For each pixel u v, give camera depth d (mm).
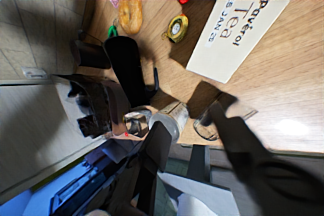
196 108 218
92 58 283
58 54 424
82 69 533
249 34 89
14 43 315
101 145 1795
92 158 3118
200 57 119
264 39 127
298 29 110
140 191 59
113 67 214
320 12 99
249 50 92
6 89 468
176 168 1339
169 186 430
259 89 147
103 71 405
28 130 495
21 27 281
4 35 284
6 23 260
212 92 187
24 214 2292
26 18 265
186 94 220
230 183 917
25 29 290
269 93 142
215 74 116
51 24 302
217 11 96
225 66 108
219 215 304
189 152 1388
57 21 300
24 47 340
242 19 88
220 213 298
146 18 211
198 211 312
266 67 134
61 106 622
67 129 621
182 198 371
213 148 1130
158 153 69
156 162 64
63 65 505
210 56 112
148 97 260
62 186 2877
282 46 120
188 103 225
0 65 373
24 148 474
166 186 447
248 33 89
